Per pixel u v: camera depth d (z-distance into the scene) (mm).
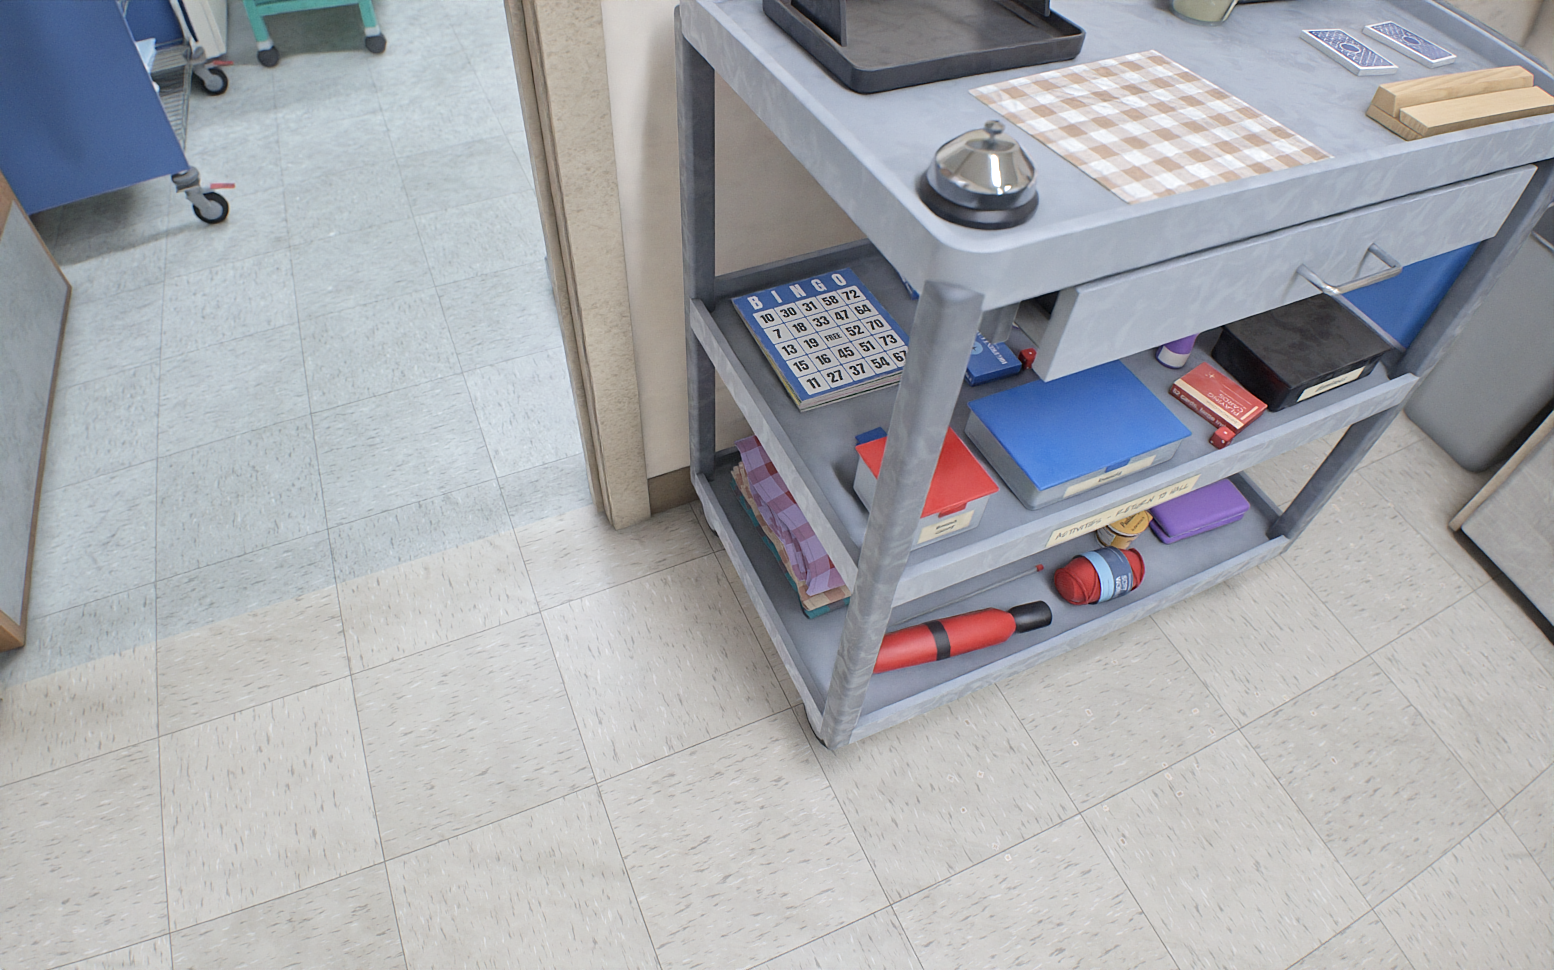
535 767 1233
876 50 750
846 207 629
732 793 1209
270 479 1579
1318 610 1388
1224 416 967
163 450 1627
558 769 1231
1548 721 1236
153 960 1047
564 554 1471
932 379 597
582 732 1267
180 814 1177
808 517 914
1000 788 1209
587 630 1376
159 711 1279
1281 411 997
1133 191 615
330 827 1173
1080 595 1194
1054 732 1262
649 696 1303
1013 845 1157
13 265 1666
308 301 1913
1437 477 1573
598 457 1386
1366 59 775
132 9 2337
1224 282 648
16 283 1662
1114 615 1187
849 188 616
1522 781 1176
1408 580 1422
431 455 1616
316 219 2122
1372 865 1115
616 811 1193
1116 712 1281
